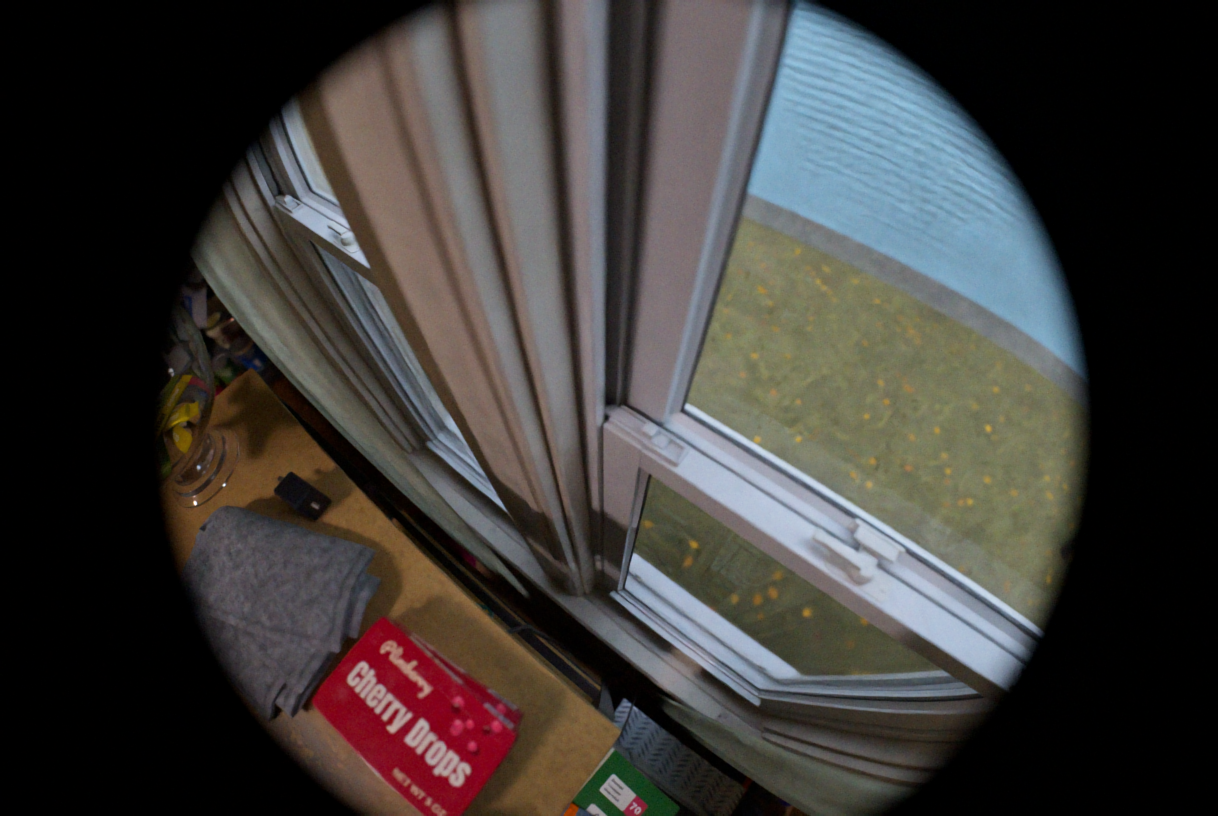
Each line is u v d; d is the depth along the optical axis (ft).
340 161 0.647
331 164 0.667
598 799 2.157
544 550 2.598
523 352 0.913
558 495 1.637
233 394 1.576
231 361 3.587
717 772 2.767
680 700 3.205
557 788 0.968
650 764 2.791
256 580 1.098
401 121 0.478
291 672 0.995
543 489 1.467
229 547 1.124
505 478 1.688
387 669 0.995
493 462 1.609
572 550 2.367
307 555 1.163
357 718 0.924
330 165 0.669
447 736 0.924
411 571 1.250
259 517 1.218
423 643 1.096
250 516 1.203
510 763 0.994
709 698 3.205
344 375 3.168
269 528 1.194
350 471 2.418
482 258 0.668
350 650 1.114
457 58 0.435
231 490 1.350
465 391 1.143
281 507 1.332
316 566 1.144
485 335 0.798
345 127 0.557
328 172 0.682
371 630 1.045
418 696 0.967
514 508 2.126
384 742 0.901
